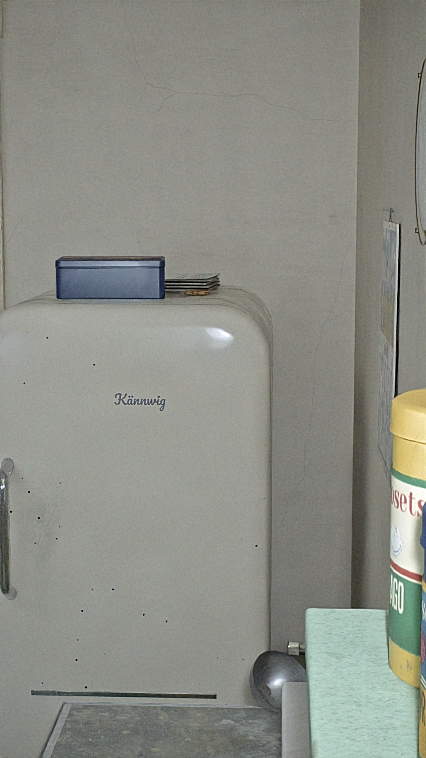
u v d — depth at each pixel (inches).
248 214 131.90
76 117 131.47
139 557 108.94
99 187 132.32
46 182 132.53
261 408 107.06
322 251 132.02
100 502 108.47
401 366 80.05
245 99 130.34
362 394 119.32
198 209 132.10
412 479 23.18
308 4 128.75
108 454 107.87
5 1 130.27
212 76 130.20
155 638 109.84
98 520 108.69
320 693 23.37
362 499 118.21
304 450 134.94
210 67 130.09
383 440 88.74
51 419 107.71
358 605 123.27
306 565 136.62
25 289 134.16
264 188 131.45
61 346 106.86
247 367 106.33
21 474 108.52
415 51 72.95
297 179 131.16
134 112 131.10
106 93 130.99
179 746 74.33
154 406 107.10
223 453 107.37
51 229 133.17
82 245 133.22
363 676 24.19
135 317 106.50
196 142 131.18
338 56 129.29
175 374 106.64
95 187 132.34
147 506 108.30
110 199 132.43
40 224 133.16
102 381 107.05
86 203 132.61
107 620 109.85
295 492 135.60
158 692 110.47
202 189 131.80
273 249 132.25
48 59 130.83
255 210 131.81
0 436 108.21
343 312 132.76
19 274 133.98
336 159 130.68
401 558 23.66
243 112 130.53
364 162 118.96
